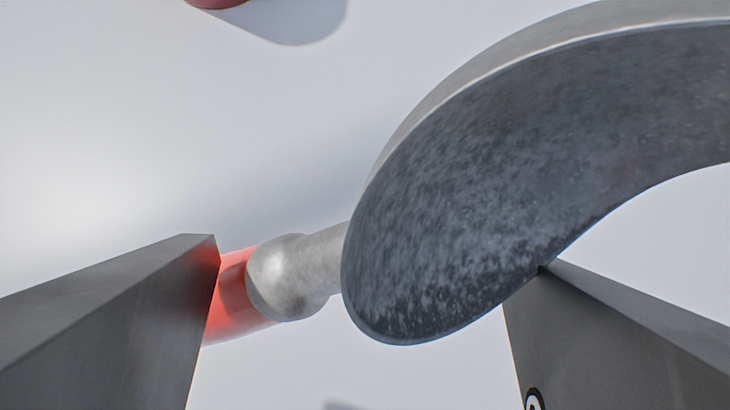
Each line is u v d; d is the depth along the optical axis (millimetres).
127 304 56
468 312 79
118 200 299
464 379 250
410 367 253
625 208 286
